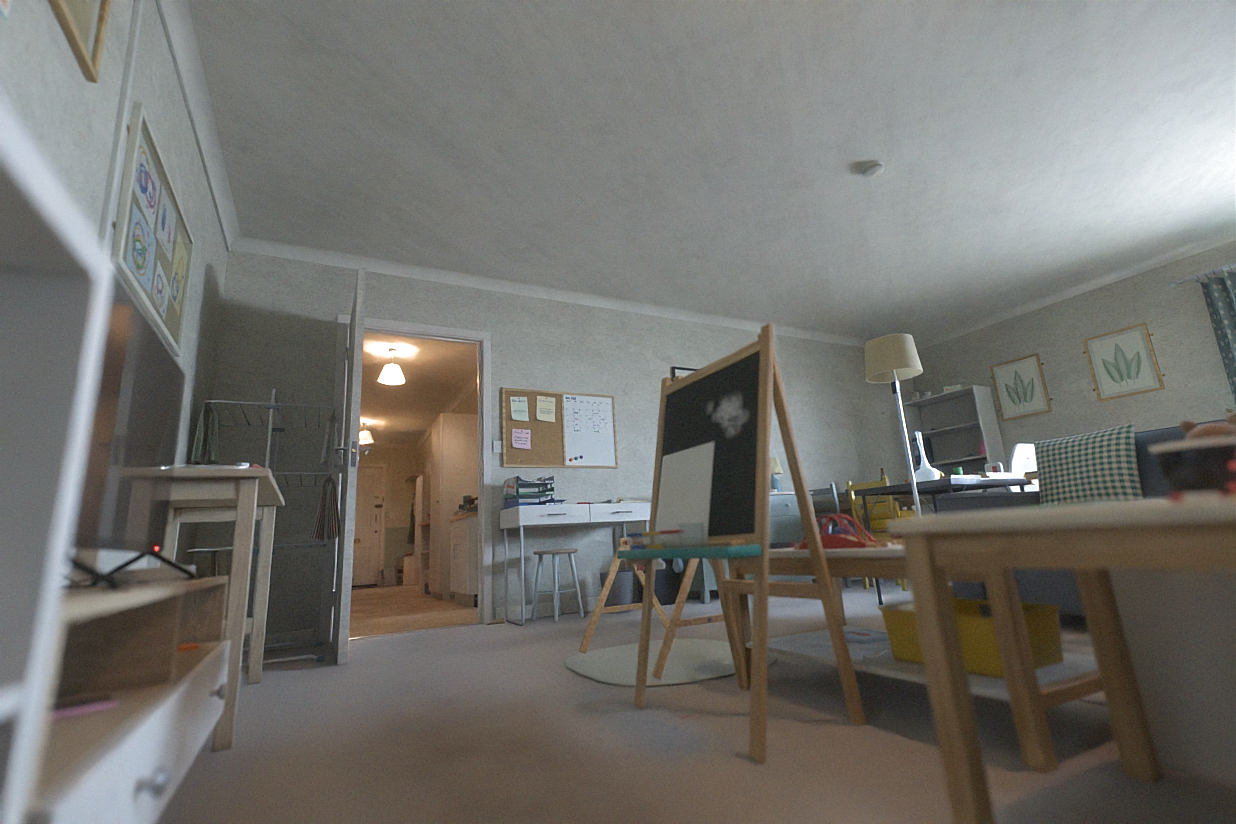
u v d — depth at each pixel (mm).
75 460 504
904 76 2652
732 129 2917
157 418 1191
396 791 1184
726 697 1714
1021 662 1139
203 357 3085
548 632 3227
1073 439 2945
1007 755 1186
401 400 7605
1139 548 685
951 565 881
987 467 4011
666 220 3704
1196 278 4443
